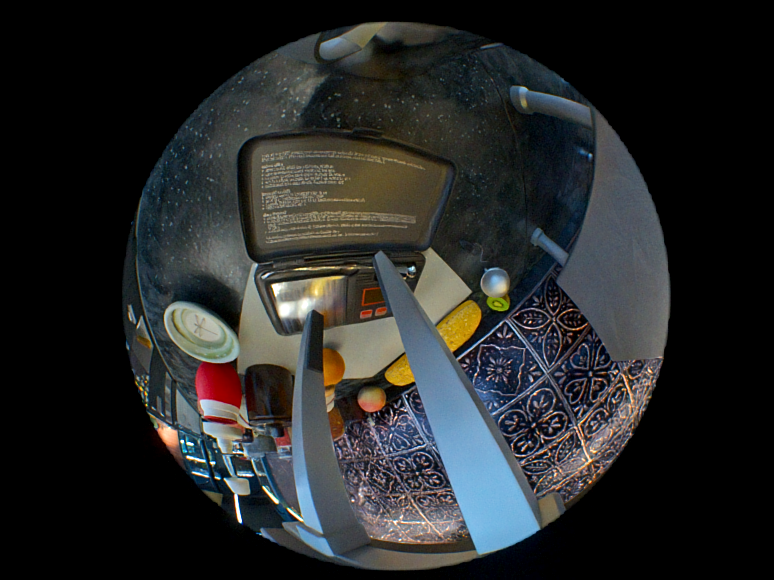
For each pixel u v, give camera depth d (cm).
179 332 6.4
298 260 10.4
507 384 35.0
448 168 10.7
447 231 16.1
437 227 14.1
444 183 11.6
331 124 5.8
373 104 5.6
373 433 52.4
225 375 11.7
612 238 5.8
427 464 36.6
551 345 30.5
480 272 25.2
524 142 9.9
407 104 6.0
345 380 33.4
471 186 13.0
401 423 48.1
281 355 18.3
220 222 6.2
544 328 33.0
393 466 42.3
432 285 21.7
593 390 16.8
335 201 9.7
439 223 13.8
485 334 43.1
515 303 40.2
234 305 10.6
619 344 8.2
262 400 13.9
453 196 13.2
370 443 51.1
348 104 5.1
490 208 16.0
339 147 7.1
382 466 44.3
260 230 8.3
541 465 16.4
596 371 18.3
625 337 6.6
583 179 19.4
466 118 7.5
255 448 56.6
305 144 6.1
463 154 10.2
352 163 8.3
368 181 9.6
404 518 25.7
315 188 8.4
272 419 12.9
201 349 9.2
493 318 43.0
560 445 16.2
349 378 33.3
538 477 14.3
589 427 12.2
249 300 11.3
